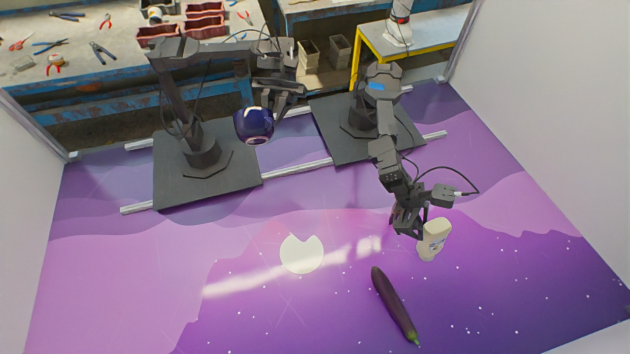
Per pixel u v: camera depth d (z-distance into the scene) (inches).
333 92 109.32
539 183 42.84
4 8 80.72
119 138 97.12
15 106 37.23
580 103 35.09
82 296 34.73
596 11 31.45
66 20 78.24
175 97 35.04
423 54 109.04
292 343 31.87
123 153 46.91
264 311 33.69
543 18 36.82
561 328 32.53
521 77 41.57
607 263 36.48
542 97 39.35
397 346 31.65
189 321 33.15
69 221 40.24
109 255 37.51
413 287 35.07
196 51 30.58
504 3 41.36
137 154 46.78
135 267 36.62
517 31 40.51
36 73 65.58
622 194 33.18
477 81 49.39
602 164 34.39
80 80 64.47
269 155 46.50
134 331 32.62
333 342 31.90
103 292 34.97
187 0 83.99
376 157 27.13
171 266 36.67
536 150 42.04
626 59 30.01
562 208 40.38
